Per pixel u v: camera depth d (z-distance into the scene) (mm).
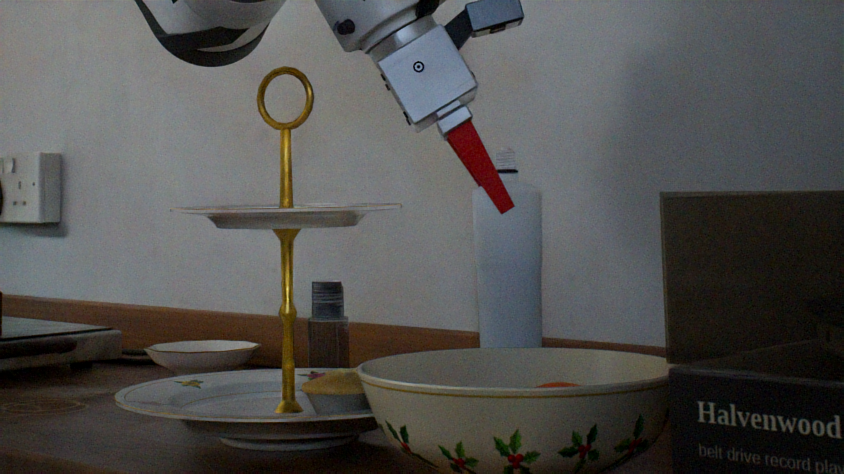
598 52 1257
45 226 1838
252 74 1577
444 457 829
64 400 1279
